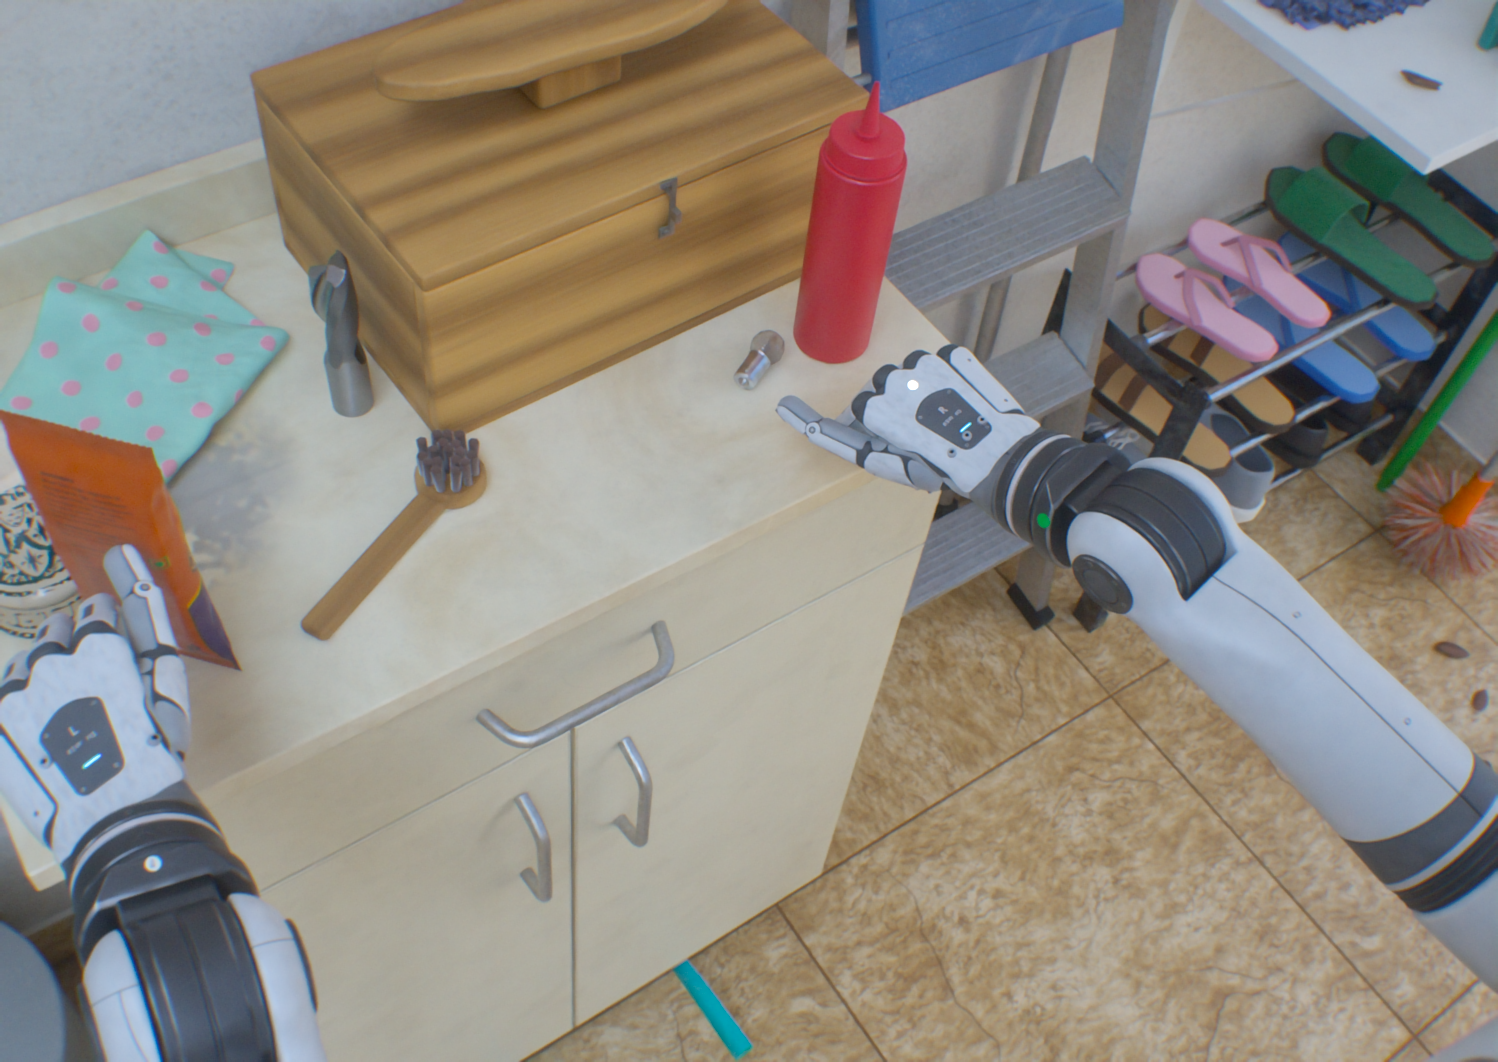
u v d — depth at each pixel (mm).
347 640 817
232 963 505
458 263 806
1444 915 680
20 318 940
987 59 1228
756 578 997
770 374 971
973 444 807
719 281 971
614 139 882
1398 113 1289
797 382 969
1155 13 1321
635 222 875
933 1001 1637
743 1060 1578
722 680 1085
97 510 668
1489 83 1336
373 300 887
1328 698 690
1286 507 2131
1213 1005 1663
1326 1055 1636
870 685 1276
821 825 1481
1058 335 1761
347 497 877
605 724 1022
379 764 880
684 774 1173
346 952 1042
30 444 656
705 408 947
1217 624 707
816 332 962
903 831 1760
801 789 1366
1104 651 1947
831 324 951
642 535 880
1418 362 2070
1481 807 675
